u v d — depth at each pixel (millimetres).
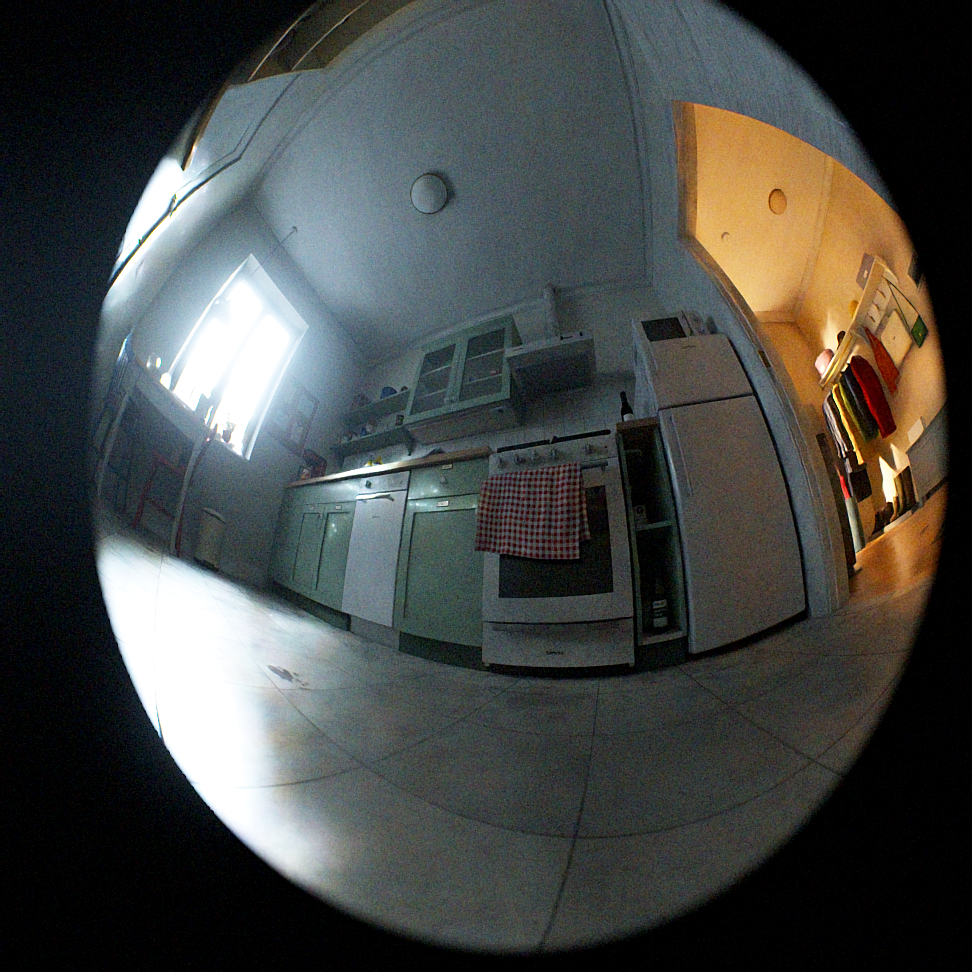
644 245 2014
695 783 143
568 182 1650
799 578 568
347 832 72
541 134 1335
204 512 964
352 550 1347
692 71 325
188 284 749
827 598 409
